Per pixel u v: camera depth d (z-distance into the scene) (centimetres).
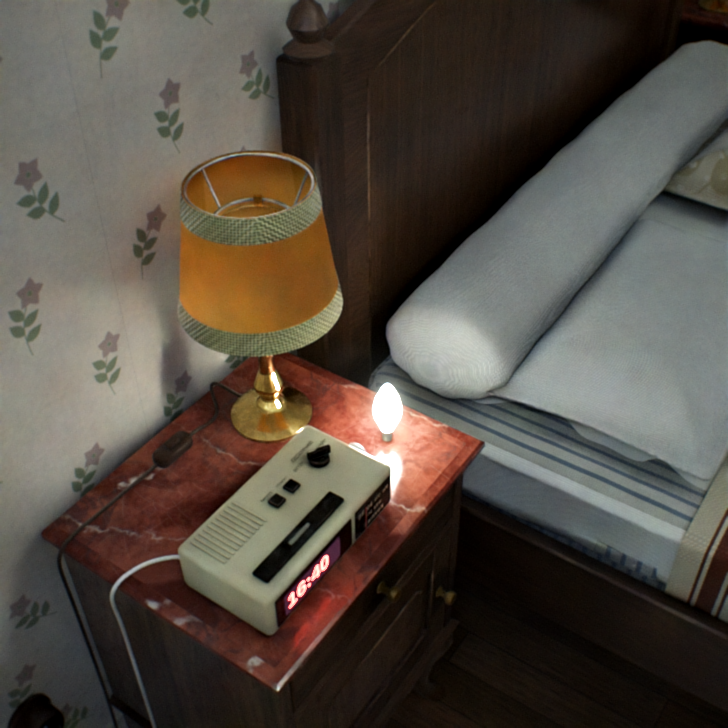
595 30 193.0
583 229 161.9
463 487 151.1
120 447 125.9
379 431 127.2
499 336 142.1
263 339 108.7
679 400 134.7
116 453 125.6
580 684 166.1
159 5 102.8
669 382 136.1
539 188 169.3
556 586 145.9
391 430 124.1
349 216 139.3
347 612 112.3
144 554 111.9
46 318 106.1
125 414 124.2
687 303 146.7
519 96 173.4
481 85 158.7
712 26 237.5
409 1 131.2
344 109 127.7
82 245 106.6
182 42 107.8
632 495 135.0
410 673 144.1
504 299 145.9
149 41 103.6
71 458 118.4
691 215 190.7
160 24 104.0
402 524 115.1
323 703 117.2
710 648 133.2
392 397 119.9
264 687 105.0
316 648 103.2
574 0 178.3
